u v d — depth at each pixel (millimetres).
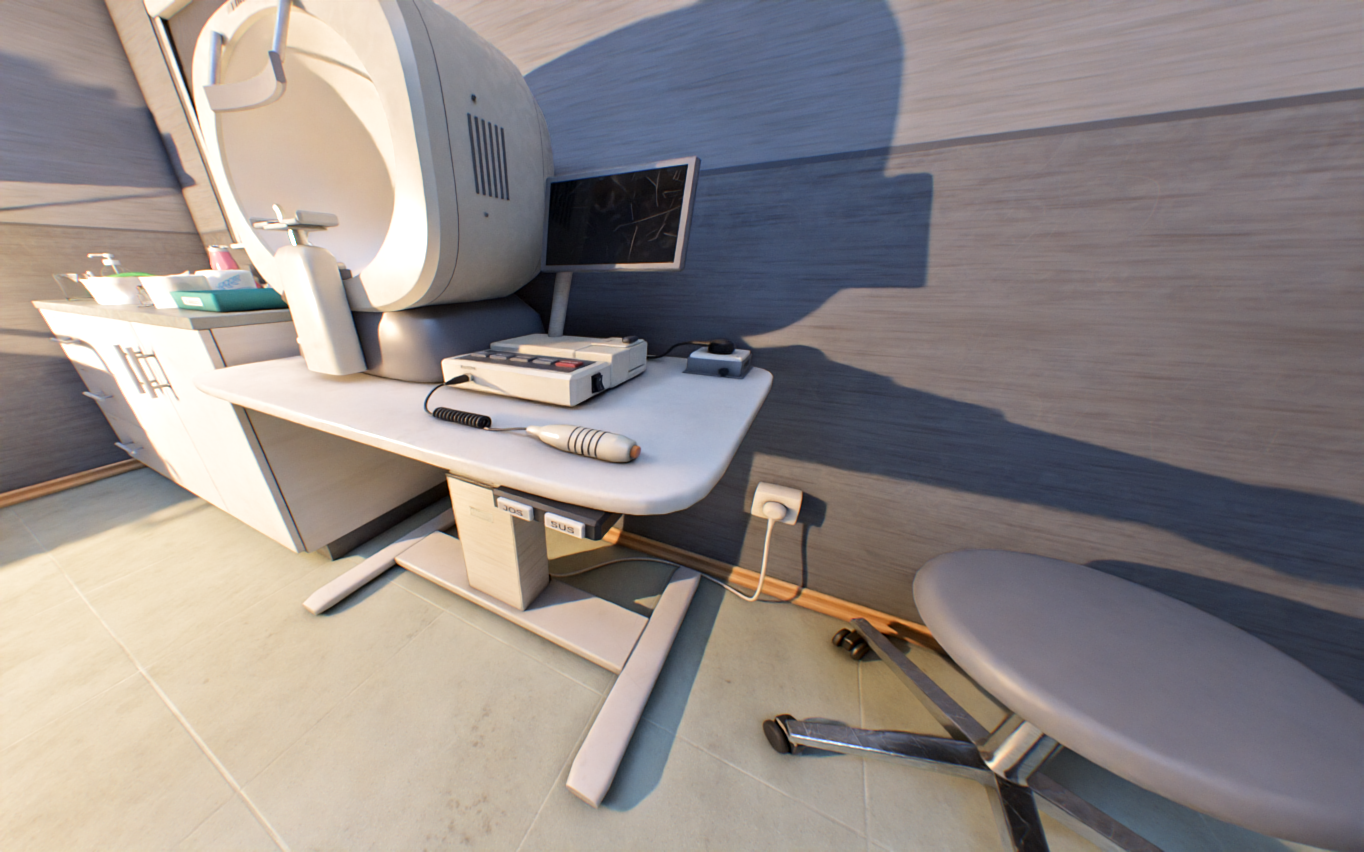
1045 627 455
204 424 959
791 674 779
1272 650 427
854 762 639
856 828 563
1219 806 316
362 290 600
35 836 564
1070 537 653
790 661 804
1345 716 364
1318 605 550
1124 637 440
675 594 929
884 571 824
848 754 649
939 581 526
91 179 1386
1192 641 436
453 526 1243
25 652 840
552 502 344
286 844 553
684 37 637
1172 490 574
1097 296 536
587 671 788
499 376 541
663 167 513
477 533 848
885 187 593
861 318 672
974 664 430
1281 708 370
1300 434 500
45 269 1346
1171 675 400
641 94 697
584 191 570
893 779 617
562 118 776
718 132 665
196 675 788
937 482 714
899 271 624
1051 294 555
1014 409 623
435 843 553
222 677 784
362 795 604
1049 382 592
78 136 1344
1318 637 562
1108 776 618
